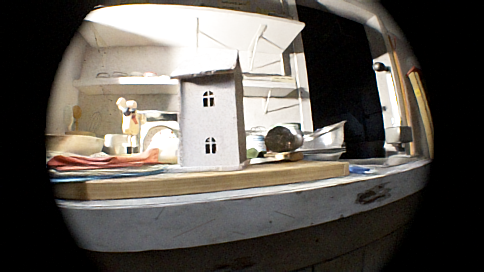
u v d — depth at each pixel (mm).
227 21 736
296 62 1046
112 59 805
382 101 1420
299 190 194
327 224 233
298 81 1035
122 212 149
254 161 377
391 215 267
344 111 2637
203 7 664
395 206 271
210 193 200
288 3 1089
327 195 202
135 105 466
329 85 3043
